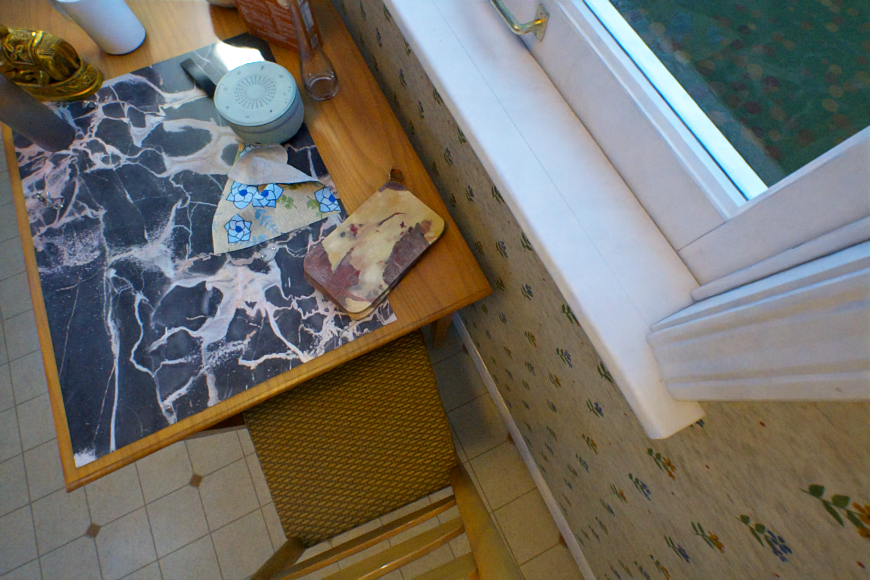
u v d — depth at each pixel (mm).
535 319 578
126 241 558
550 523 1099
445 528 465
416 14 439
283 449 744
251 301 531
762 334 217
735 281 290
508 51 422
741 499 313
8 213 1398
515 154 383
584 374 498
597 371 458
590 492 699
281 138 580
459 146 562
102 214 572
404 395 773
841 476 222
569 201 367
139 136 613
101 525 1100
